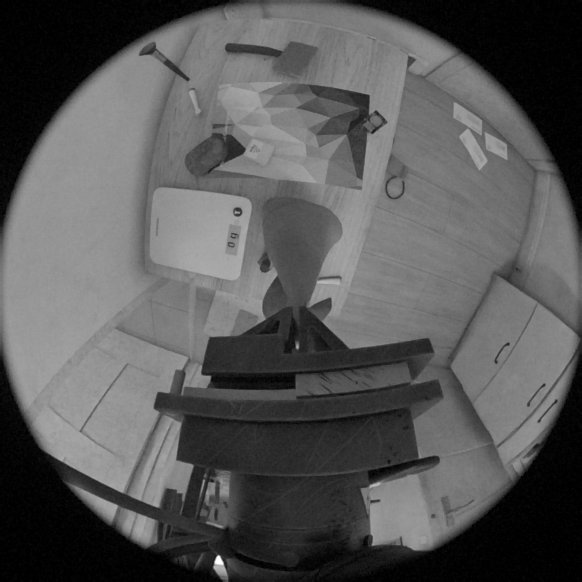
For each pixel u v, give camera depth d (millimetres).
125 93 194
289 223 232
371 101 299
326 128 333
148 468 633
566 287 517
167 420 911
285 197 358
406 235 968
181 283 1115
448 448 675
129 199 355
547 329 525
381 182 372
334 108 313
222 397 75
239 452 56
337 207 398
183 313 1195
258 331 101
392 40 411
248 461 54
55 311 211
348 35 221
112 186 289
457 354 1207
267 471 51
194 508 292
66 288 234
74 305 259
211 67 267
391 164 821
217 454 56
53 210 170
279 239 204
